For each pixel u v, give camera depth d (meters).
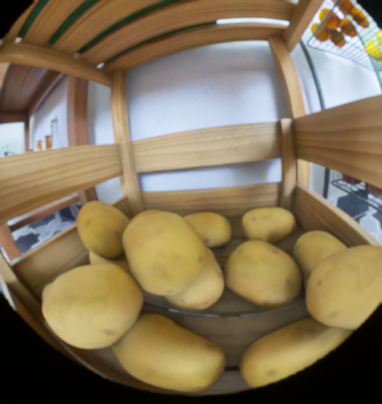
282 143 0.217
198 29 0.200
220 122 0.308
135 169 0.296
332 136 0.104
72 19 0.075
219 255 0.182
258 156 0.243
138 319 0.055
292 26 0.132
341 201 0.251
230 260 0.124
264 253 0.108
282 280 0.078
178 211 0.293
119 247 0.116
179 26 0.180
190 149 0.267
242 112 0.293
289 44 0.181
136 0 0.093
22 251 0.173
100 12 0.089
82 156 0.183
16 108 0.334
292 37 0.155
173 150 0.274
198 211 0.284
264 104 0.278
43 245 0.087
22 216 0.147
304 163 0.230
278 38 0.190
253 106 0.285
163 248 0.082
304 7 0.067
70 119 0.286
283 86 0.231
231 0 0.112
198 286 0.091
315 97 0.241
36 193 0.097
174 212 0.296
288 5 0.088
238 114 0.296
